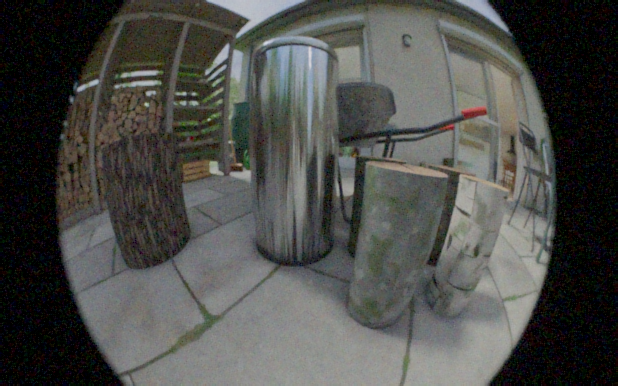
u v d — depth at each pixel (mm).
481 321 126
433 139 1562
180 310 242
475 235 175
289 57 322
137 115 986
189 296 292
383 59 1619
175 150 453
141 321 148
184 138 2028
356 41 1897
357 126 649
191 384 93
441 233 372
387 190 204
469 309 186
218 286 353
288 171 395
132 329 108
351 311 292
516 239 276
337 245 574
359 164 442
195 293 308
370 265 241
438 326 198
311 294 362
